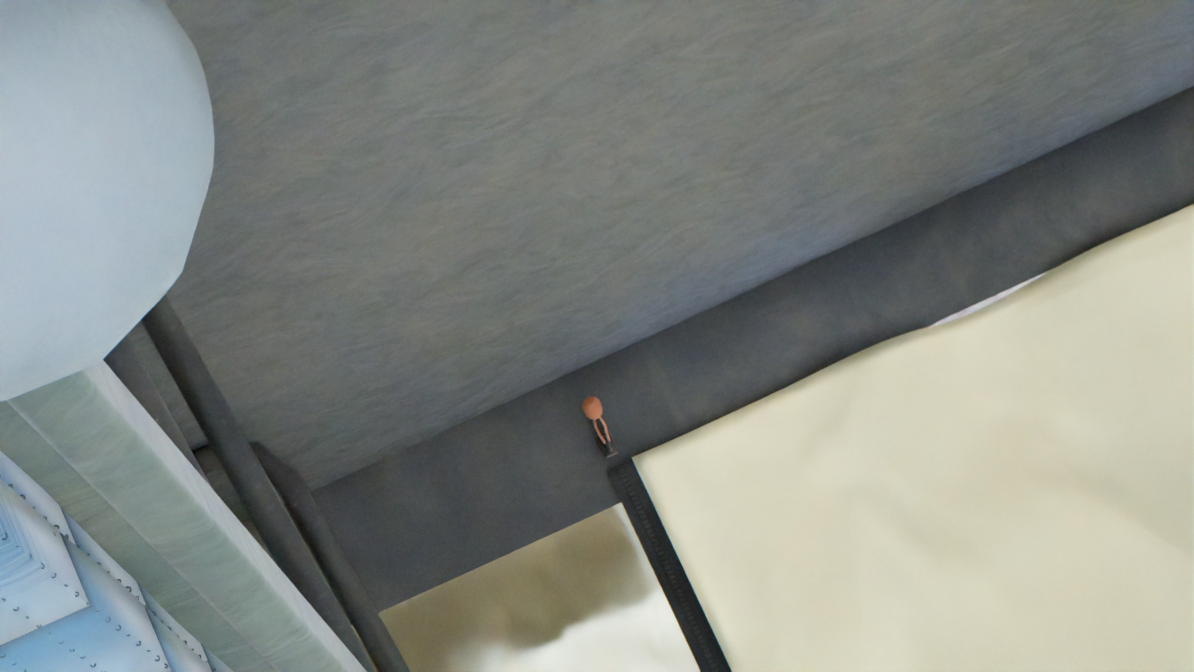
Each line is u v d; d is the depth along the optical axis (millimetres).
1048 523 2521
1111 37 2380
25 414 993
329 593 1821
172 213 78
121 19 76
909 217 2603
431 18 1853
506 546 2614
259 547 1330
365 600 2373
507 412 2638
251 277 2130
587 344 2577
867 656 2529
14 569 979
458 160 2081
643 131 2169
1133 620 2507
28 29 74
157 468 1096
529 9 1897
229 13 1739
